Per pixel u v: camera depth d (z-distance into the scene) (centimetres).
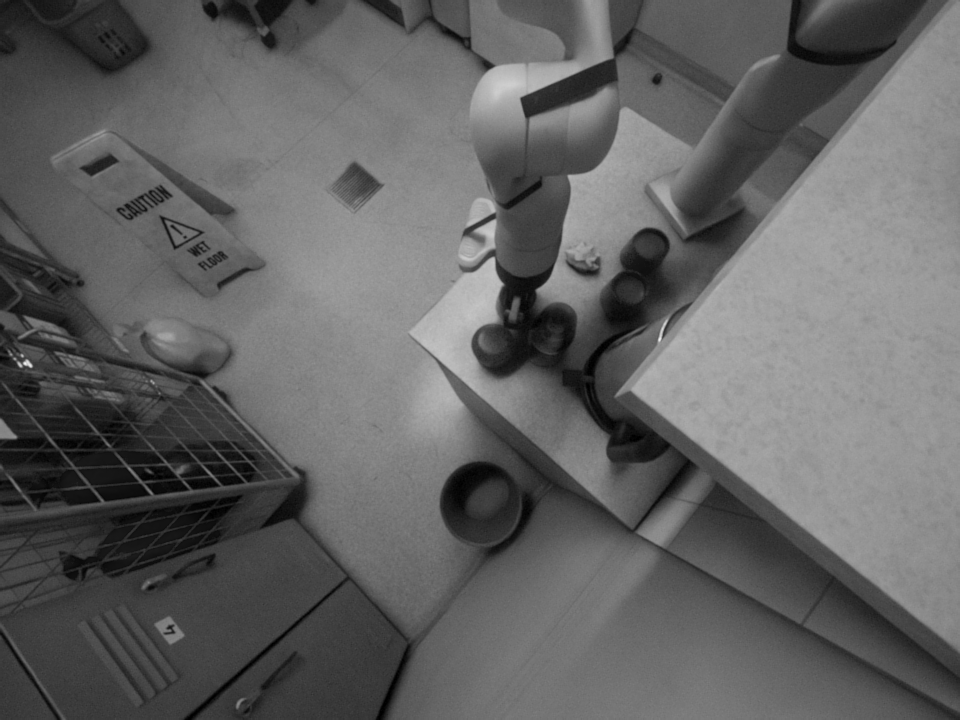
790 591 27.8
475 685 64.6
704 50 164.6
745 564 33.2
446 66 187.9
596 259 61.8
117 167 119.0
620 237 64.9
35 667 52.8
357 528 142.3
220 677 70.5
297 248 169.8
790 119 44.5
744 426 16.9
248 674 75.0
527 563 91.0
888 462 16.2
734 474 16.5
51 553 115.1
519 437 80.7
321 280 165.7
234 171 180.6
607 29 22.7
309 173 178.3
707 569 36.7
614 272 63.5
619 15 158.2
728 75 165.4
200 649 72.0
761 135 47.0
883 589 15.2
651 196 65.7
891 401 16.8
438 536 140.2
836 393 17.0
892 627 21.1
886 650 20.6
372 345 157.9
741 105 46.2
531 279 43.7
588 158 26.3
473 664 72.4
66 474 110.9
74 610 61.9
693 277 62.6
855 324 17.6
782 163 166.5
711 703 27.8
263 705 72.2
